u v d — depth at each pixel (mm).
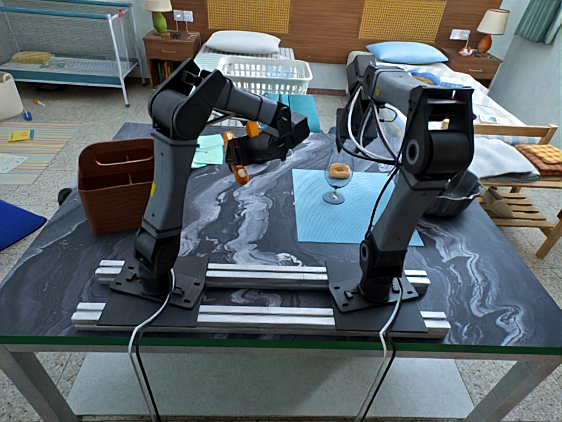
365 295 766
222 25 3499
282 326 729
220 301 804
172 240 689
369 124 833
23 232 1919
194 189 1137
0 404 1286
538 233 2268
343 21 3509
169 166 609
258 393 1140
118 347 762
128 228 965
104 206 899
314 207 1100
